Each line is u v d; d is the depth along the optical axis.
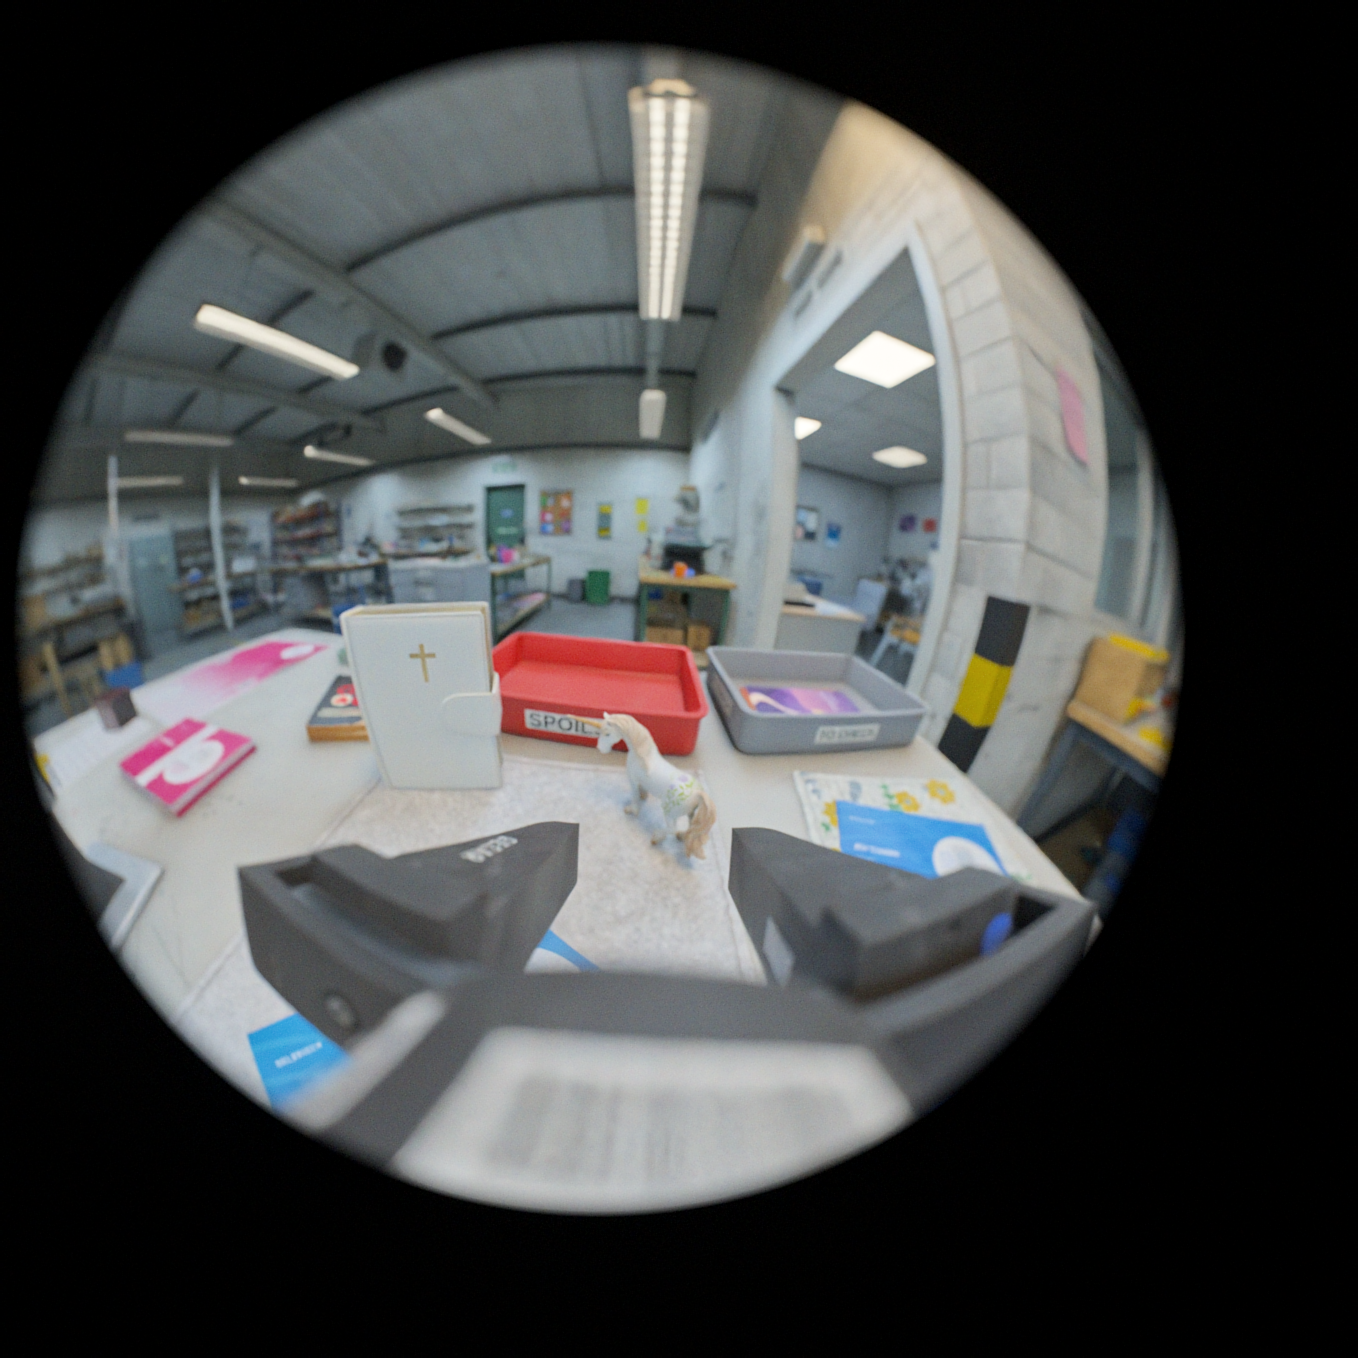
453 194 0.866
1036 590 0.279
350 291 1.401
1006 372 0.199
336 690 0.398
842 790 0.278
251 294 0.938
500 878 0.057
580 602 5.289
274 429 3.894
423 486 5.303
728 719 0.417
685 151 0.368
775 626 1.783
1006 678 0.332
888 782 0.273
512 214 1.174
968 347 0.261
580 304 2.414
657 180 0.520
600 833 0.253
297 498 5.708
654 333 2.473
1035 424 0.191
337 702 0.370
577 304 2.437
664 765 0.248
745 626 2.012
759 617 1.782
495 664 0.515
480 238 1.363
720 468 2.732
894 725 0.328
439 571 2.233
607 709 0.354
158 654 1.844
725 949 0.144
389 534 5.662
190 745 0.203
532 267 1.810
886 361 1.278
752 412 1.775
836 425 2.635
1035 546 0.259
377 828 0.221
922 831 0.191
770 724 0.346
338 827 0.208
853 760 0.329
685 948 0.148
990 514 0.342
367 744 0.336
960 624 0.445
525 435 4.852
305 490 5.621
